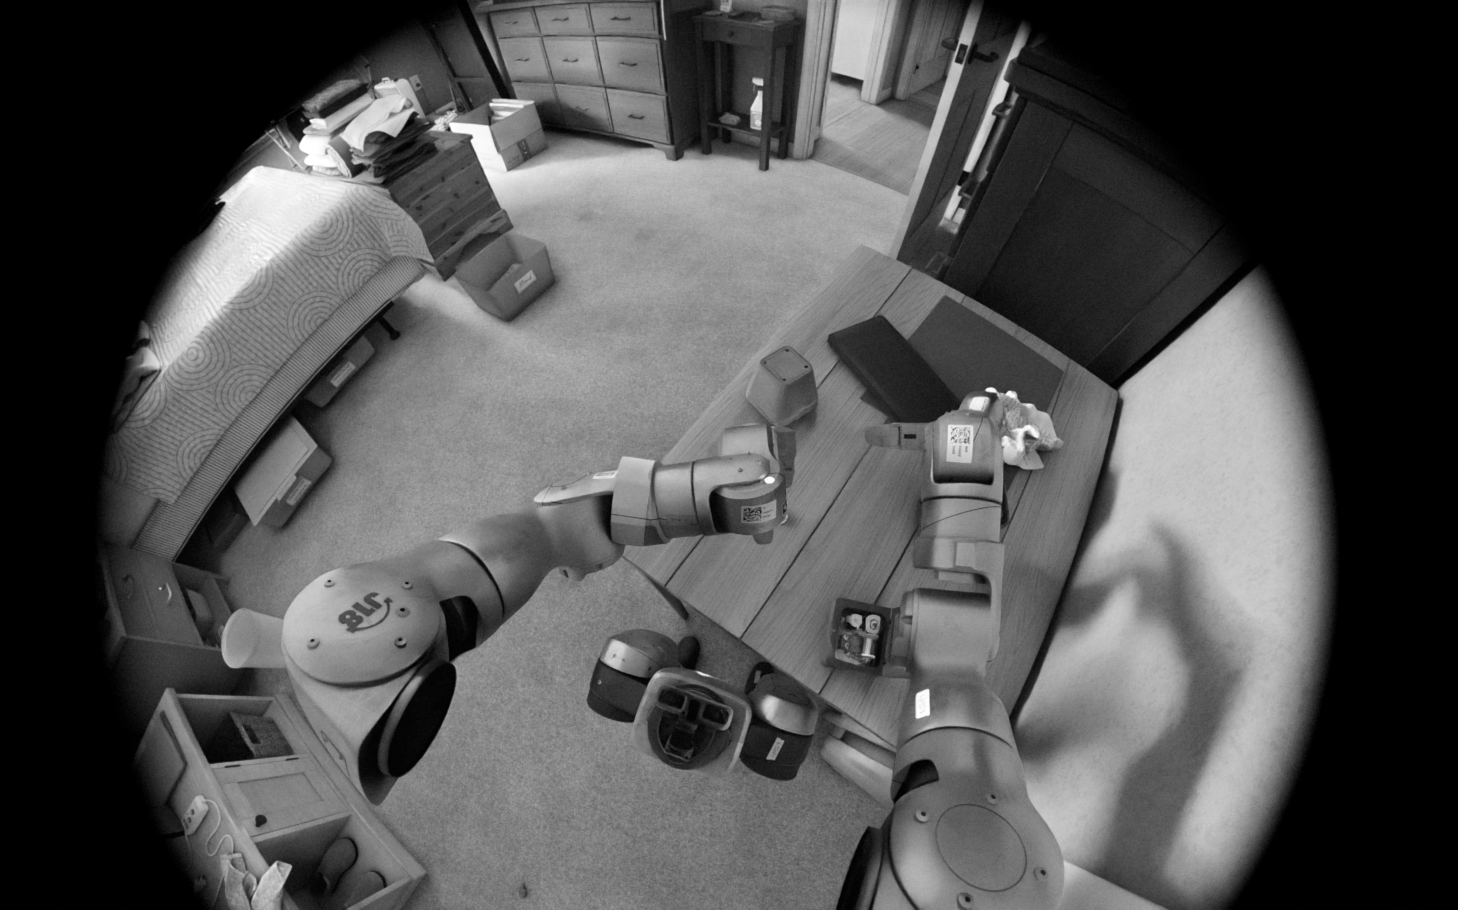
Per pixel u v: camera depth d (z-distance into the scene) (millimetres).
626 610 1272
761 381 543
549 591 1295
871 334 619
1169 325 496
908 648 270
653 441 1443
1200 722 233
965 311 663
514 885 1034
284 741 1066
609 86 1755
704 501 288
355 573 162
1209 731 221
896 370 597
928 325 651
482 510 1386
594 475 304
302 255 1057
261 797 808
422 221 1499
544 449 1449
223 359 1010
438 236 1610
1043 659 493
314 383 1388
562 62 1685
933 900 108
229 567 1360
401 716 140
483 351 1611
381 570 171
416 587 174
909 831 130
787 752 498
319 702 123
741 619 518
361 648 138
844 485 569
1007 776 154
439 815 1093
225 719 941
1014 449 534
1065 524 543
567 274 1736
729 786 1116
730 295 1652
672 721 413
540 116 2121
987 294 698
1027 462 566
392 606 158
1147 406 526
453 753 1150
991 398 350
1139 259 460
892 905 113
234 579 1342
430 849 1060
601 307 1655
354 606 148
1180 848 191
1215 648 252
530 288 1621
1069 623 481
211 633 1169
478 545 218
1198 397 404
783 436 388
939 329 648
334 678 128
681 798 1109
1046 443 530
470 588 202
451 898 1016
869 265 704
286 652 128
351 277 1256
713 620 519
